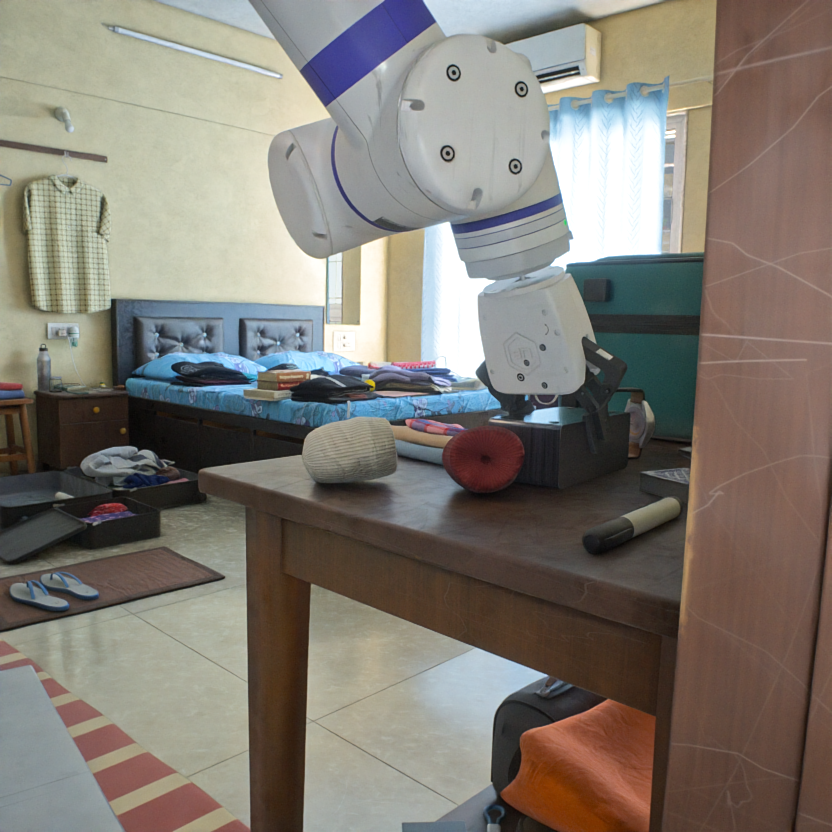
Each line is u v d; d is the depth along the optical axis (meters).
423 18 0.439
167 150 4.683
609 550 0.490
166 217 4.727
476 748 1.557
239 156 5.055
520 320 0.675
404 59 0.430
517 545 0.497
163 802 1.335
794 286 0.161
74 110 4.251
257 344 5.187
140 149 4.558
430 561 0.520
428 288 5.648
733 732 0.177
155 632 2.098
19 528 2.918
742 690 0.175
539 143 0.446
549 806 0.689
